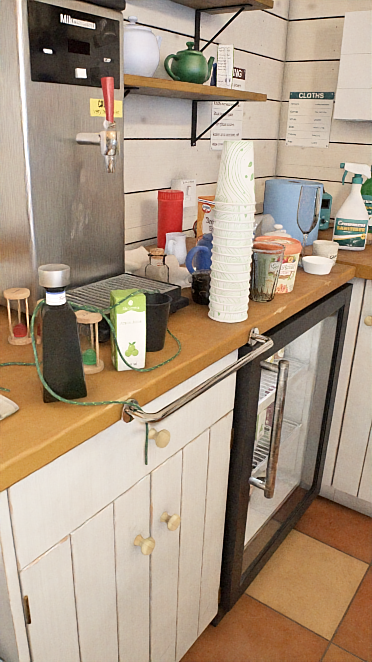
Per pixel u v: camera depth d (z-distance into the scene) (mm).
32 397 711
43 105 855
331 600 1464
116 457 781
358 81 1803
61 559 730
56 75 856
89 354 785
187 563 1078
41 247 926
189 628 1175
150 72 1221
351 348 1598
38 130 860
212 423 1014
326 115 2022
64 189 936
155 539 941
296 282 1285
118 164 1032
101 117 965
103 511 786
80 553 764
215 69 1497
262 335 991
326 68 1973
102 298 948
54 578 728
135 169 1505
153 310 830
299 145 2121
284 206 1648
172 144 1614
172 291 1007
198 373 922
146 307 828
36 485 653
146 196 1574
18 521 642
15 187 889
